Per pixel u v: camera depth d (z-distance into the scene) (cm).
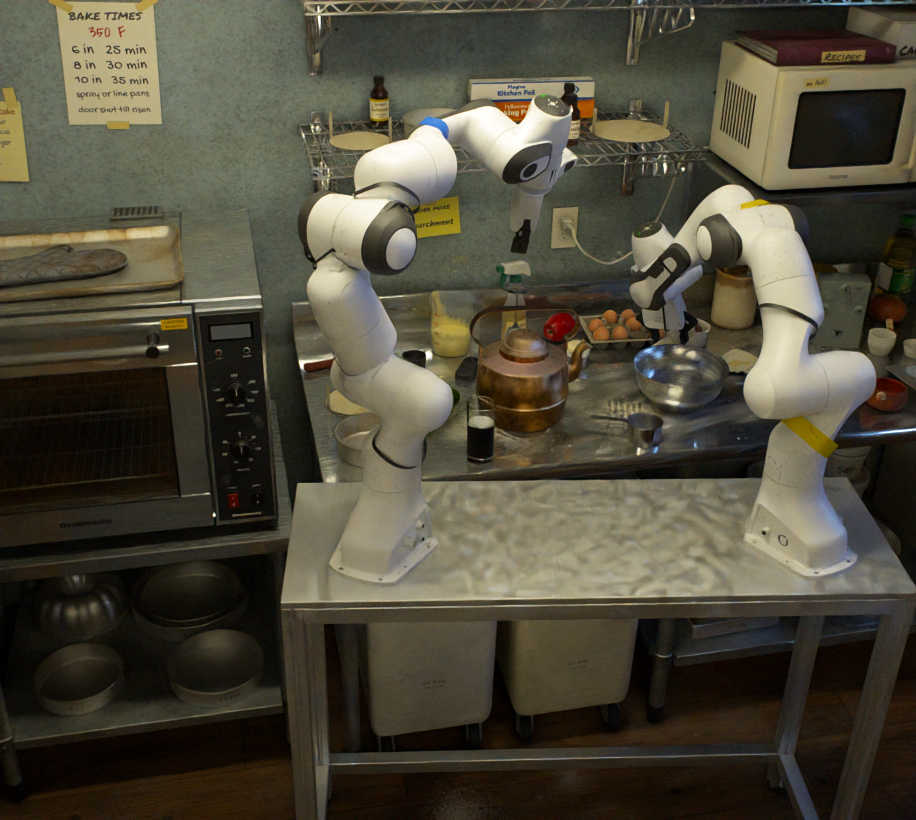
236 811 276.4
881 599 210.3
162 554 249.5
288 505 265.4
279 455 284.5
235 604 307.4
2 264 236.9
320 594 205.6
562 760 275.3
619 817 277.1
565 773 288.9
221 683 285.0
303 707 215.8
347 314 183.6
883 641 216.0
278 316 303.4
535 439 259.0
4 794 279.5
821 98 262.1
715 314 313.4
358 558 209.2
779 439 213.1
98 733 271.3
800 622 261.4
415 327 308.5
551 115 204.6
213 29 265.2
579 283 313.3
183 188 281.5
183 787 282.5
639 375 268.5
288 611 204.4
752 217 217.1
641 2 283.2
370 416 258.1
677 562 216.0
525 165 204.4
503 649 295.7
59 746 293.4
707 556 217.8
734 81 280.3
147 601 311.5
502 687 315.5
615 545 220.3
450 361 292.2
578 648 282.0
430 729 285.4
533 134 204.5
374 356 191.3
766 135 266.8
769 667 324.7
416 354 279.8
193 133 275.6
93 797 279.2
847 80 260.4
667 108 278.8
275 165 283.7
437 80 282.1
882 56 263.5
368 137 268.3
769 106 263.9
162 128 273.5
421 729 284.6
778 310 207.1
